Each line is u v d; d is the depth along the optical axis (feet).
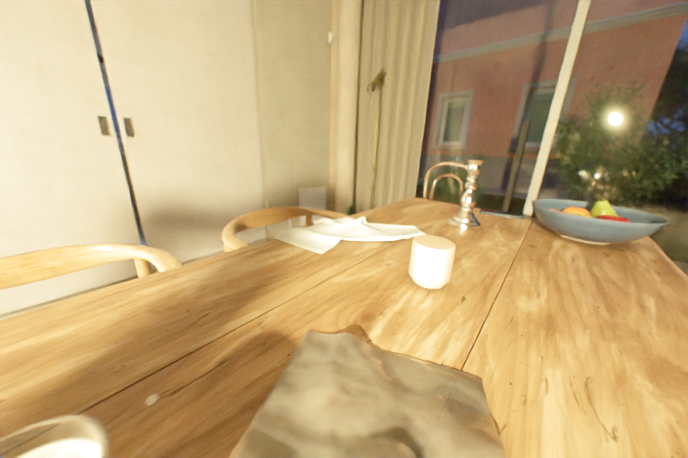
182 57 5.899
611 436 0.759
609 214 2.476
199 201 6.900
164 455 0.685
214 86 6.545
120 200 5.630
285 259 1.868
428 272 1.479
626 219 2.300
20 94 4.314
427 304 1.378
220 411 0.801
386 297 1.432
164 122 5.917
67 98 4.719
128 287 1.459
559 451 0.717
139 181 5.810
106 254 2.386
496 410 0.825
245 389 0.875
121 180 5.566
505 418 0.801
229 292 1.437
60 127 4.733
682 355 1.072
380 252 2.040
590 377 0.956
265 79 7.309
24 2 4.143
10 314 4.775
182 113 6.147
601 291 1.551
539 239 2.435
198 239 7.107
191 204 6.763
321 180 9.972
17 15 4.121
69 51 4.612
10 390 0.848
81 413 0.784
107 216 5.524
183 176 6.469
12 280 2.043
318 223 2.812
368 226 2.560
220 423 0.767
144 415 0.783
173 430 0.745
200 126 6.507
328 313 1.282
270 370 0.950
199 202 6.905
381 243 2.227
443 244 1.504
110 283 5.894
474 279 1.656
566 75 5.960
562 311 1.346
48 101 4.558
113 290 1.426
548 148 6.450
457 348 1.079
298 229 2.345
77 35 4.641
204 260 1.818
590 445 0.734
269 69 7.333
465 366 0.989
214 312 1.264
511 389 0.899
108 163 5.345
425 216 3.146
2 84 4.159
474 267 1.824
